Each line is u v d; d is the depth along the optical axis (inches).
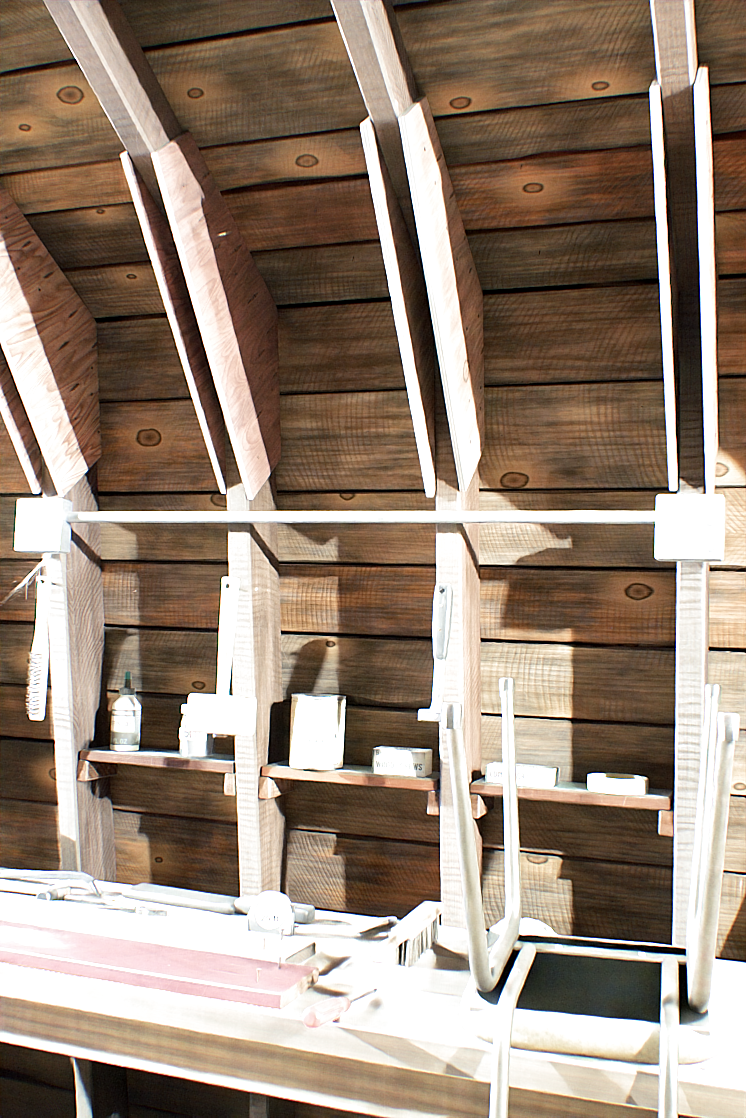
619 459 77.05
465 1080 56.88
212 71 67.08
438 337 69.29
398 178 66.08
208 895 81.46
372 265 78.84
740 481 74.48
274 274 81.51
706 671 74.03
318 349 83.73
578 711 79.73
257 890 84.02
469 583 78.28
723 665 76.03
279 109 68.61
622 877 79.85
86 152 74.56
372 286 80.68
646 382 75.92
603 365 76.78
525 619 80.39
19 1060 100.41
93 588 90.75
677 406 70.25
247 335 79.53
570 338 77.35
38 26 66.60
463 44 62.35
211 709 78.68
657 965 62.12
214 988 60.42
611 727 79.05
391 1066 58.25
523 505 79.59
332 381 83.61
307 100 67.64
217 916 78.28
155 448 89.27
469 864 54.34
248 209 76.41
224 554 88.08
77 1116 92.14
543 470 78.91
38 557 94.08
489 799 80.36
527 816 81.84
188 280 71.91
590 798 75.06
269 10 62.86
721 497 68.27
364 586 84.34
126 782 93.38
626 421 76.63
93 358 89.41
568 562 78.91
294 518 78.50
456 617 76.52
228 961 64.69
